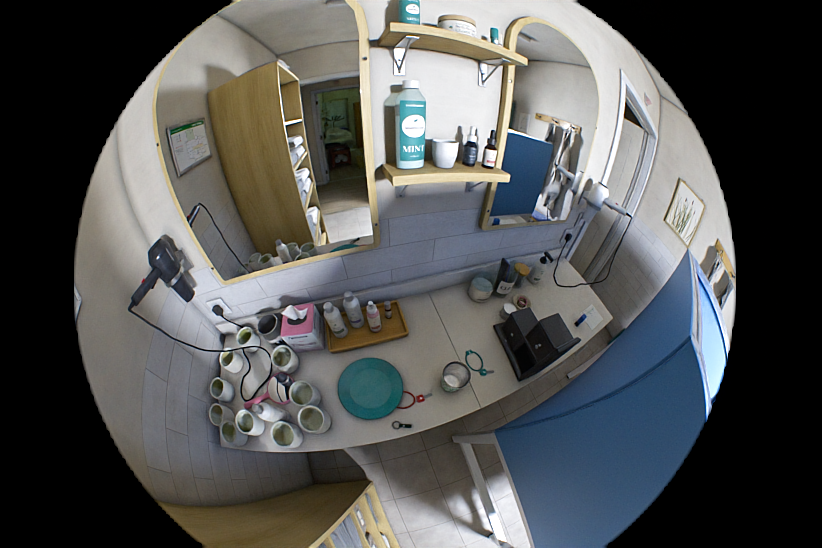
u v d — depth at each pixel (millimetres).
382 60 245
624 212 482
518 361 602
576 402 252
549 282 871
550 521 156
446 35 158
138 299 175
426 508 743
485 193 577
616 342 572
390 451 1038
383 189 489
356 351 662
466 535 544
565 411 248
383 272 705
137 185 142
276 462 630
